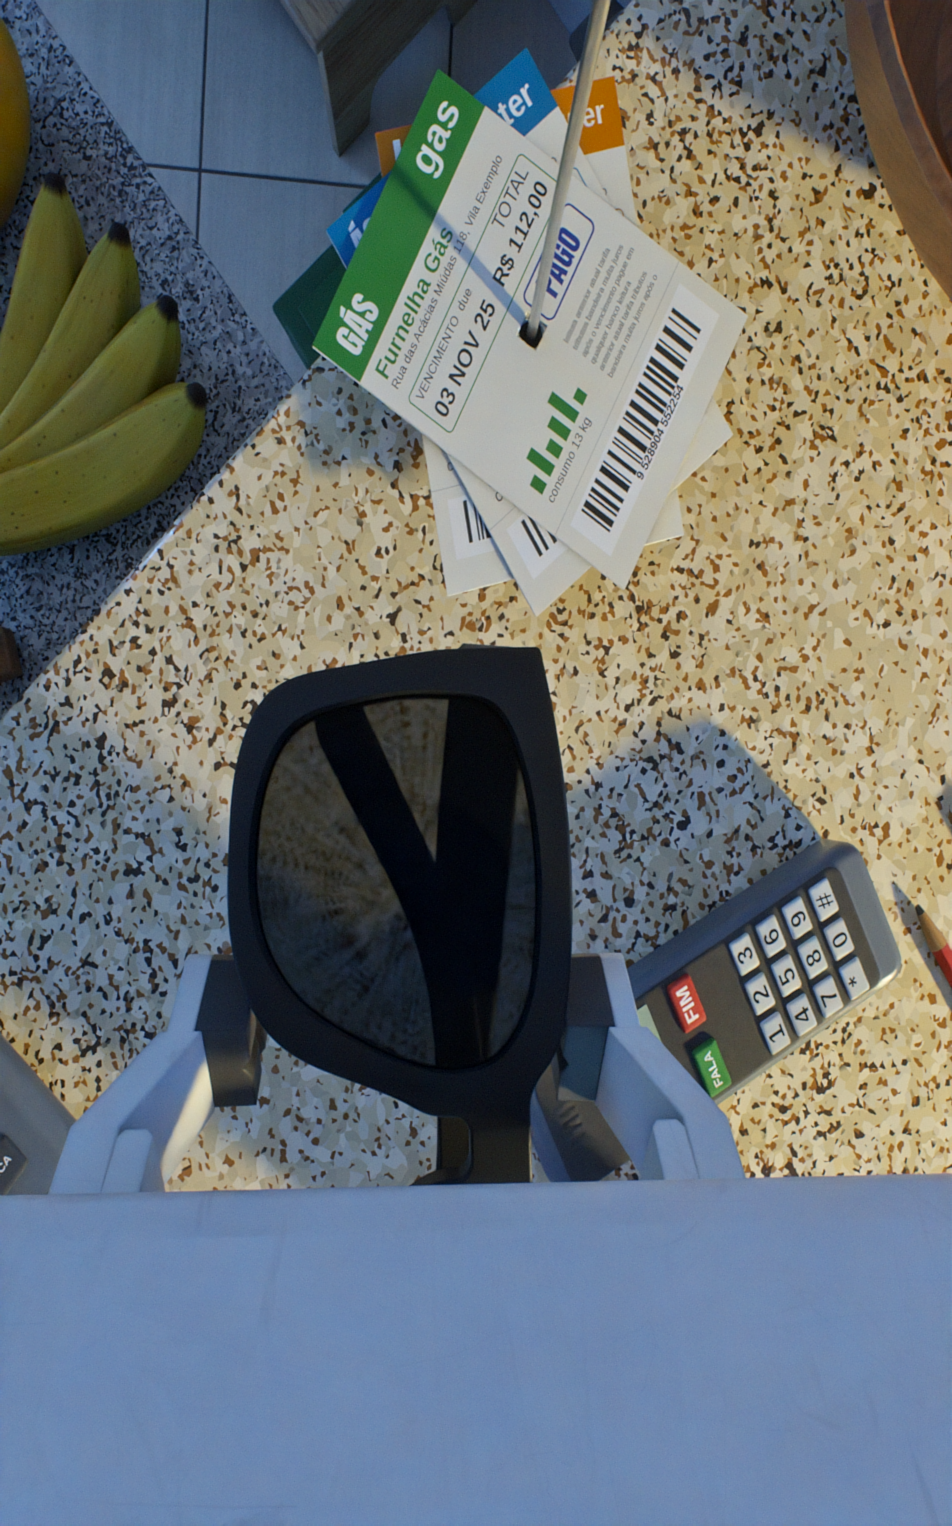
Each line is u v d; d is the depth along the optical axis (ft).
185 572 1.020
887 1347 0.326
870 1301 0.339
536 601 0.954
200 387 1.254
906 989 1.054
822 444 1.044
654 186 1.034
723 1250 0.350
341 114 4.002
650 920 1.043
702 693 1.042
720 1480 0.292
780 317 1.040
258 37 4.212
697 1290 0.338
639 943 1.043
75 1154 0.394
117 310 1.281
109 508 1.336
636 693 1.040
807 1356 0.323
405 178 0.939
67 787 1.019
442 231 0.941
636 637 1.039
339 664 1.027
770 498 1.042
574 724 1.037
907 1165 1.057
